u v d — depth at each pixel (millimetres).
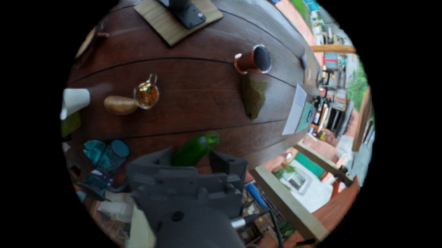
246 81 292
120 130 206
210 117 321
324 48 755
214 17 167
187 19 144
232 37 226
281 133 587
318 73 573
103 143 181
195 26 166
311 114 823
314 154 1295
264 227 1132
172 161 121
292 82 428
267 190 893
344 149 1879
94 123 146
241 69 263
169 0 81
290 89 442
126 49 129
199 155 116
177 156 119
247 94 316
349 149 1594
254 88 298
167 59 195
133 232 241
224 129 365
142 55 160
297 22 932
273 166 3088
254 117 378
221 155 102
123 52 128
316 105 738
